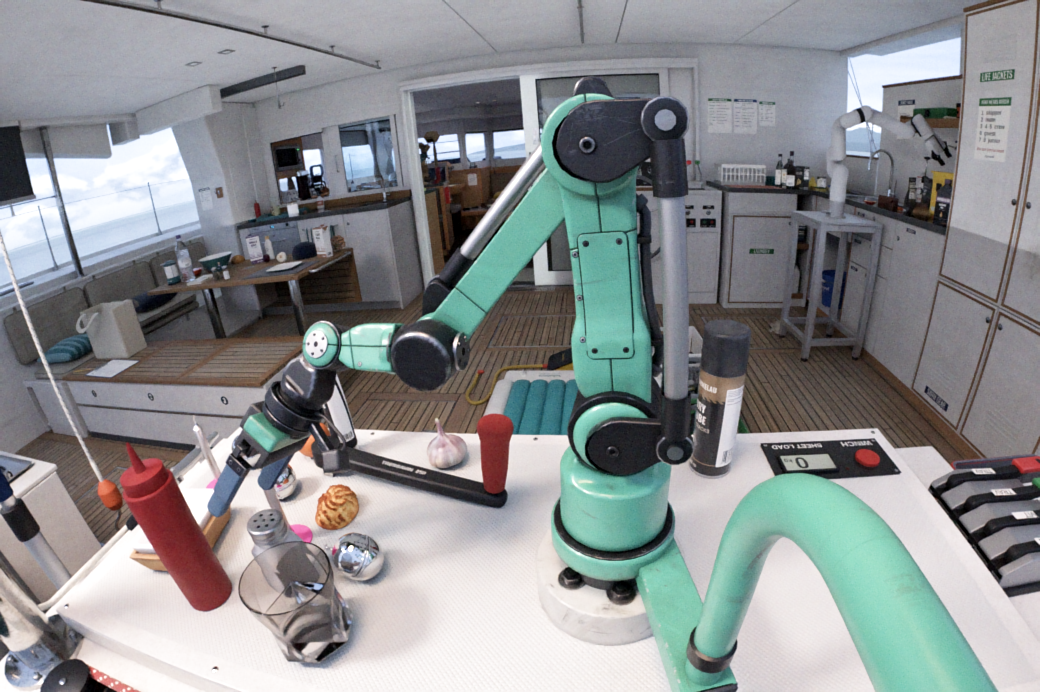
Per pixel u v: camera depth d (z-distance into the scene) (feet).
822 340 8.325
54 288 8.423
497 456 1.728
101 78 6.566
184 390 6.724
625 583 1.249
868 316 8.113
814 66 10.607
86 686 0.973
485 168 25.637
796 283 11.191
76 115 8.316
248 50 7.746
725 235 11.076
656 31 9.868
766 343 9.477
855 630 0.313
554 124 0.859
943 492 1.585
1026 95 3.618
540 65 11.608
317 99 13.074
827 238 10.367
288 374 1.304
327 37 8.114
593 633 1.241
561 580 1.326
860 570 0.335
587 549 1.214
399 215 13.105
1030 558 1.112
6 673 1.105
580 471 1.178
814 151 11.607
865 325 8.043
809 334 8.323
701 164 12.389
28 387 7.695
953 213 5.372
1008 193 4.226
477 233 1.218
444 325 1.204
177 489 1.298
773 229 10.564
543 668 1.208
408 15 7.602
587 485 1.162
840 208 7.694
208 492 1.787
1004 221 4.365
